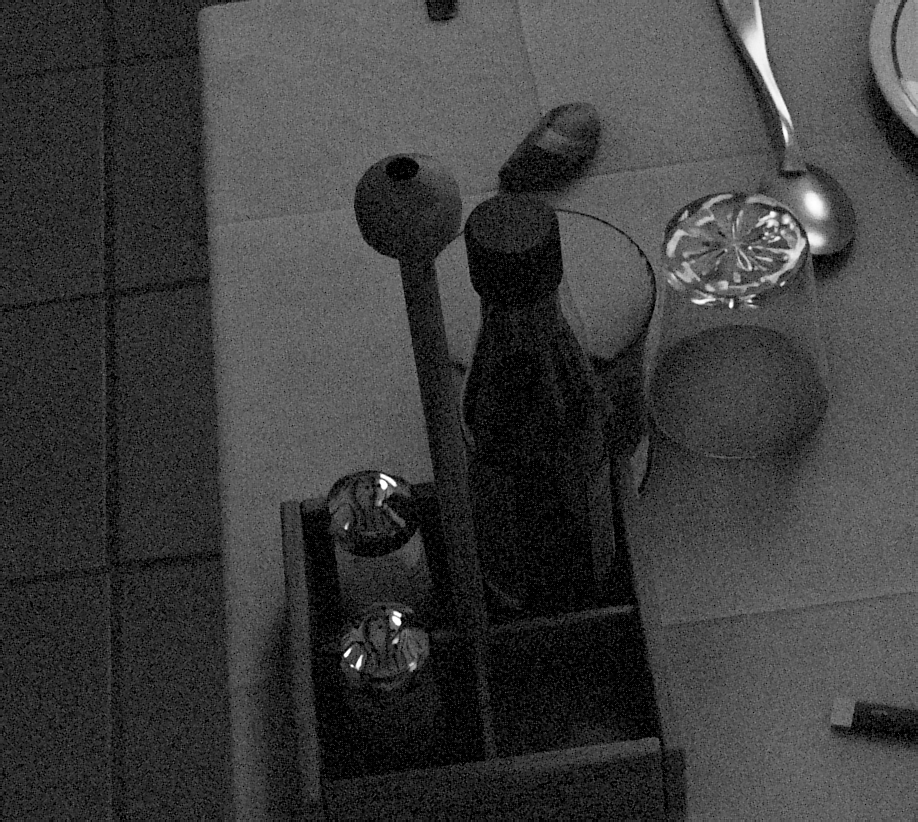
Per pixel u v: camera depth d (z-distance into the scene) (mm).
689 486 1004
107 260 2177
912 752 916
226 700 1868
